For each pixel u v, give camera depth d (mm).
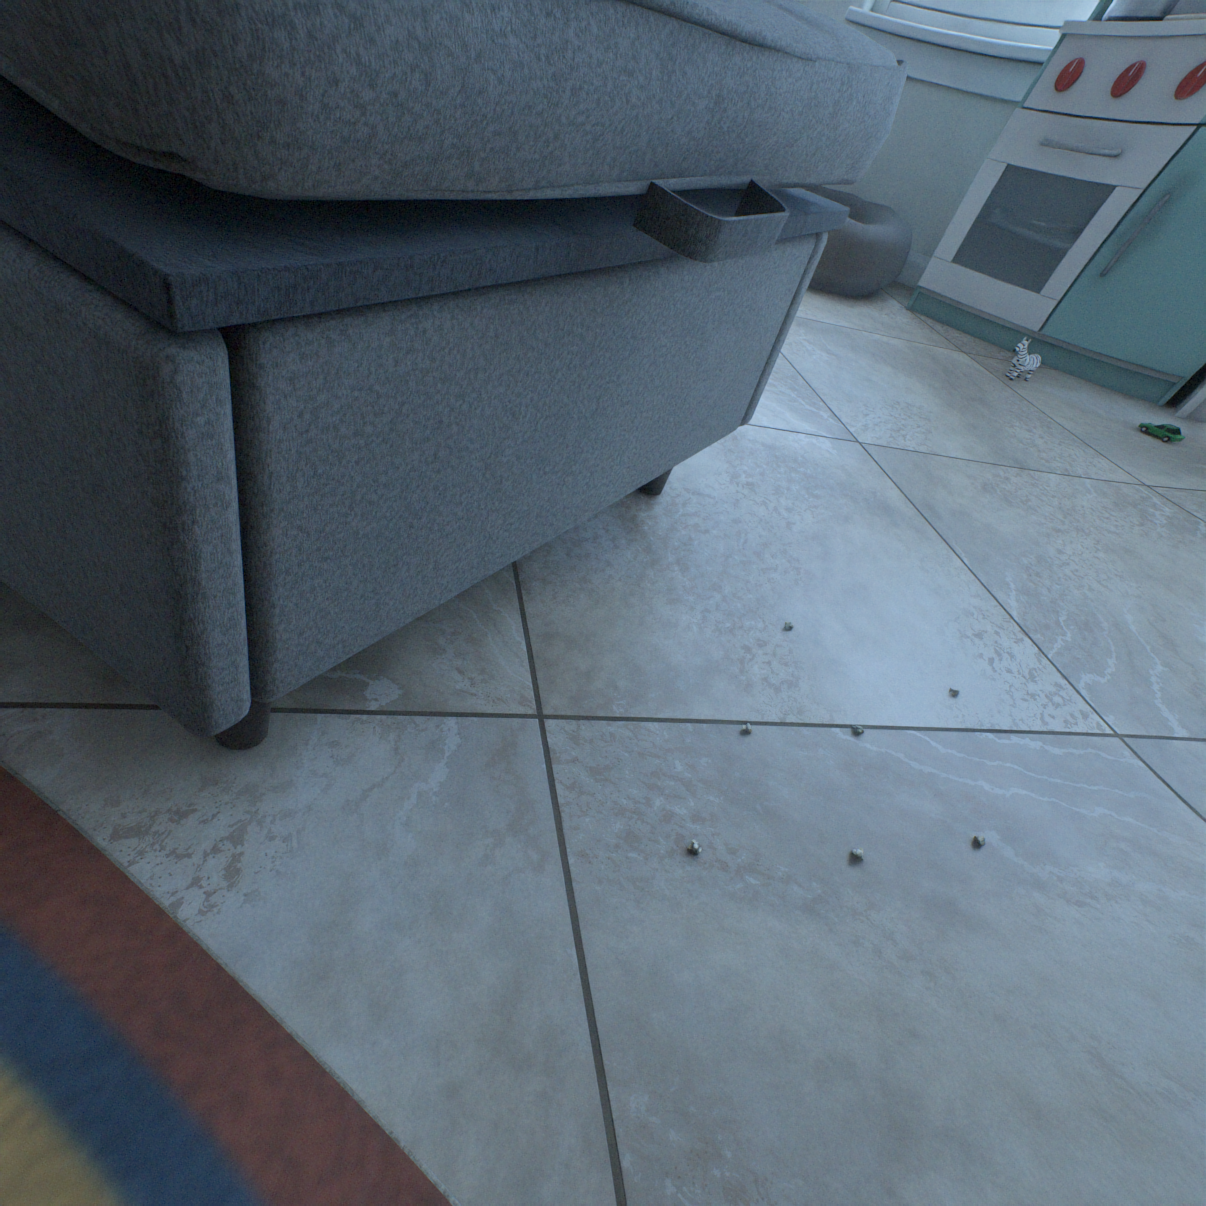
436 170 284
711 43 398
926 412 1408
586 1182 374
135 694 514
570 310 435
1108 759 742
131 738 489
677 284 529
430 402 376
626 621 710
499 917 461
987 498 1167
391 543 414
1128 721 800
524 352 420
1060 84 1693
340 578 394
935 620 855
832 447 1163
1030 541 1086
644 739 602
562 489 555
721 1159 396
